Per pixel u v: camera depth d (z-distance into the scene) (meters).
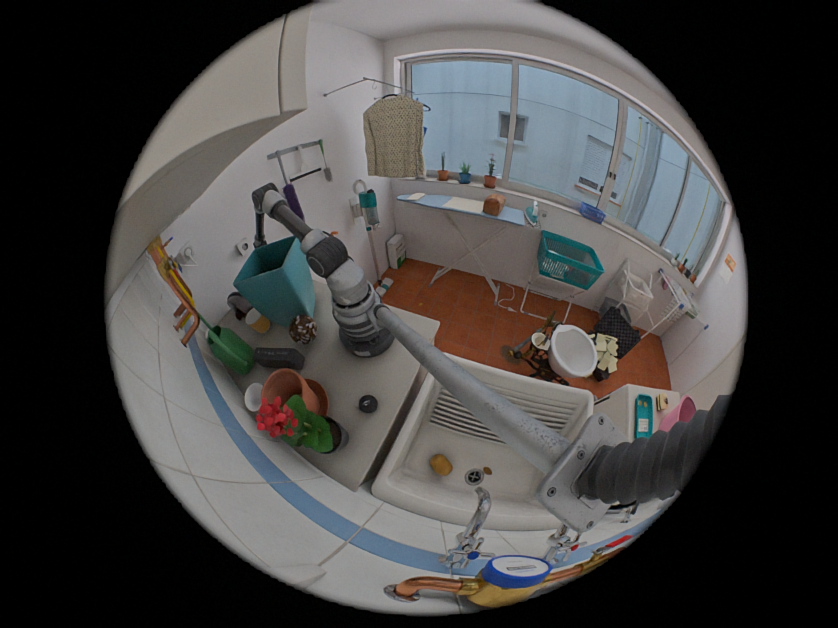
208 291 0.527
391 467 0.363
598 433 0.059
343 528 0.121
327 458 0.333
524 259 1.794
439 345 1.568
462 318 1.756
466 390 0.139
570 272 1.262
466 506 0.298
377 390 0.476
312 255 0.349
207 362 0.330
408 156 1.060
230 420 0.210
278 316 0.530
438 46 0.552
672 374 0.894
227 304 0.651
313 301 0.664
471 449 0.568
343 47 0.382
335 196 1.173
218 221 0.489
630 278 1.244
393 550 0.101
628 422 0.340
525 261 1.805
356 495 0.266
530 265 1.809
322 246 0.361
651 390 0.380
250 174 0.547
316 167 0.877
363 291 0.432
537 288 1.960
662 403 0.289
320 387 0.452
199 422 0.109
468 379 0.148
